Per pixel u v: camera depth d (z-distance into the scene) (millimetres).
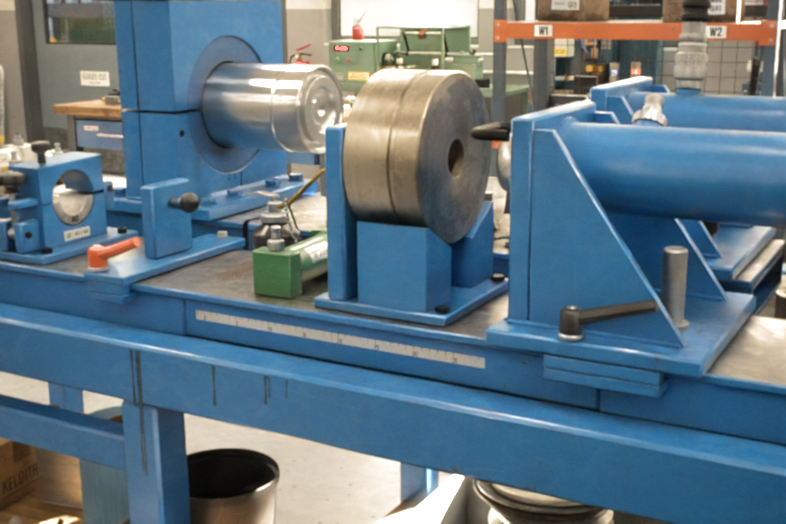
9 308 1474
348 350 1238
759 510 969
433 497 1818
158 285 1356
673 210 1081
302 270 1310
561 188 1065
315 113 1765
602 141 1102
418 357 1193
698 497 995
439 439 1123
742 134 1052
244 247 1678
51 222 1508
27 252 1486
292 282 1286
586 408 1108
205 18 1783
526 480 1082
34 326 1400
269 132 1762
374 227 1192
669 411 1061
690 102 1454
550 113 1113
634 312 1026
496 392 1155
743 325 1171
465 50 6498
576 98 3837
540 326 1104
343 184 1199
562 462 1058
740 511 978
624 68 6159
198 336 1351
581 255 1070
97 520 1905
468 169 1257
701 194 1052
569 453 1052
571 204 1063
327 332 1246
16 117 8769
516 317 1121
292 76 1739
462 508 1929
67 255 1501
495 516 1750
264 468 1895
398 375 1210
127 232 1614
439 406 1116
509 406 1104
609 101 1423
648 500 1021
